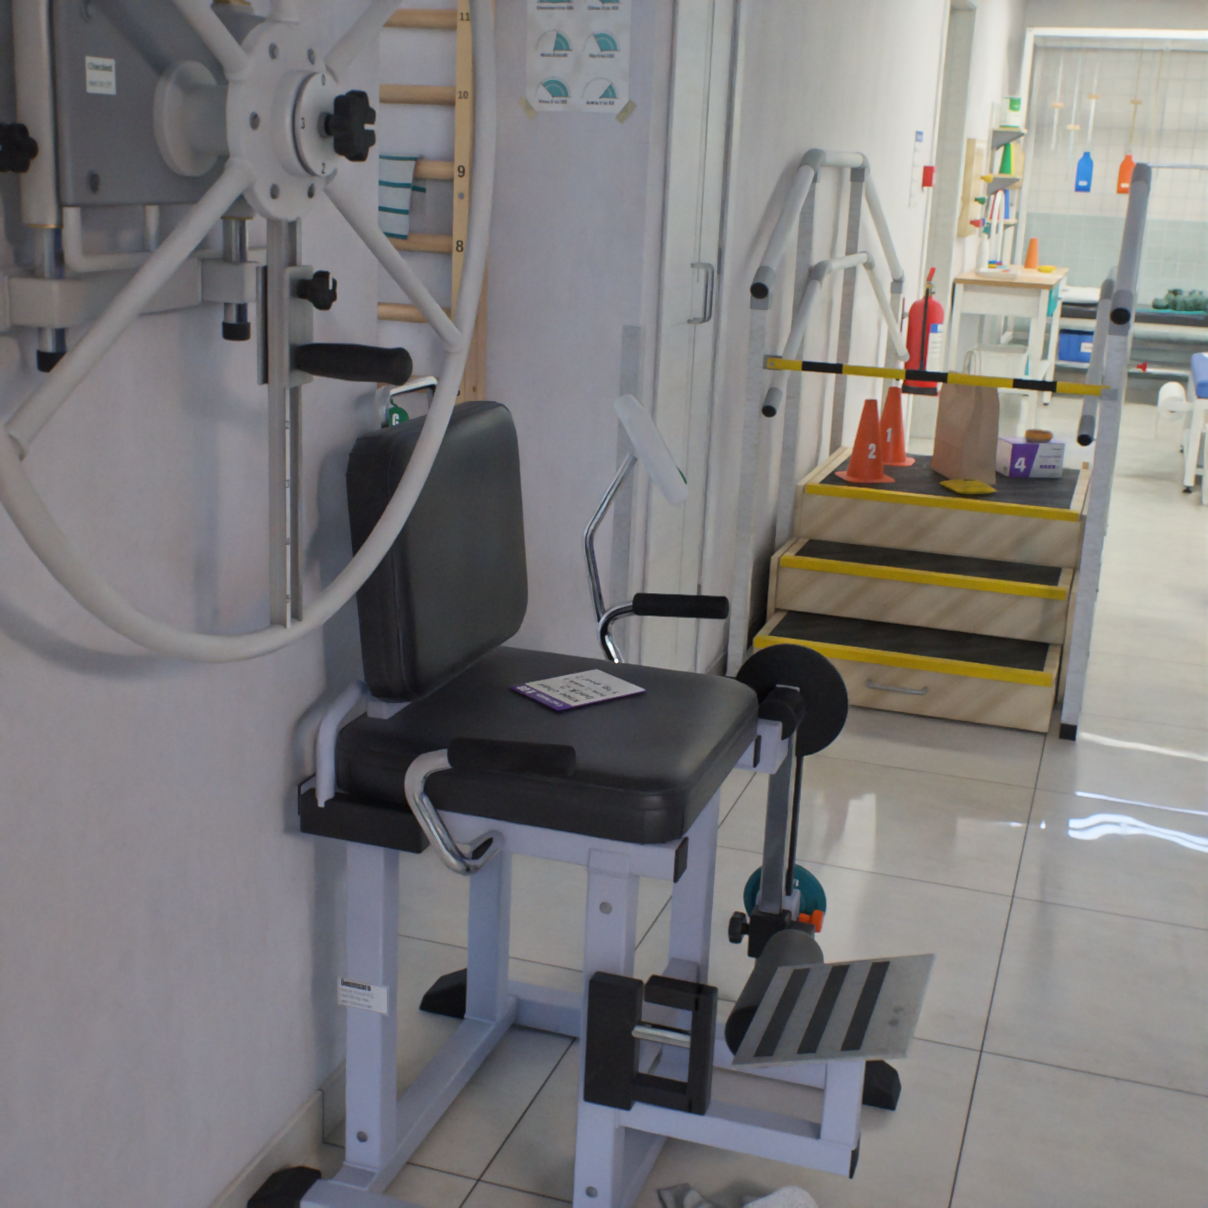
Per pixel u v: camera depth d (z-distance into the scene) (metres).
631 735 2.019
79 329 1.531
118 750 1.678
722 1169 2.236
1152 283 10.455
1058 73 10.339
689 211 3.487
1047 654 4.169
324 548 2.062
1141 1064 2.550
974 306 8.359
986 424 4.717
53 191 1.348
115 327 1.230
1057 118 9.675
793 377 4.526
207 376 1.752
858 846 3.316
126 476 1.632
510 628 2.242
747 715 2.167
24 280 1.370
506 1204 2.141
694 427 3.751
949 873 3.209
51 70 1.325
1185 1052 2.591
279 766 2.018
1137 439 8.634
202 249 1.713
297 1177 2.075
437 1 3.216
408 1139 2.188
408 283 1.715
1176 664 4.661
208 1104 1.952
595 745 1.978
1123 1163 2.292
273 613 1.548
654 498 3.454
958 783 3.681
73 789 1.612
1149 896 3.148
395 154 3.213
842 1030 1.852
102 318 1.228
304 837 2.108
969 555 4.530
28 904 1.565
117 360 1.594
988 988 2.765
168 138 1.435
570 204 3.228
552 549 3.412
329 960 2.226
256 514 1.888
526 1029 2.568
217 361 1.768
